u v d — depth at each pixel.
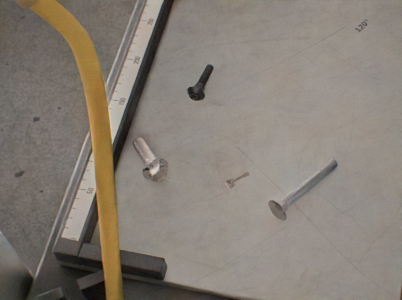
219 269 0.777
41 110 1.947
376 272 0.760
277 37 0.903
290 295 0.758
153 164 0.813
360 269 0.763
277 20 0.915
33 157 1.885
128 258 0.770
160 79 0.891
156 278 0.774
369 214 0.790
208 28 0.919
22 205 1.826
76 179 0.852
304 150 0.831
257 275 0.770
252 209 0.804
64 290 0.793
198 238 0.795
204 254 0.786
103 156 0.547
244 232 0.793
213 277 0.774
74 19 0.487
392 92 0.854
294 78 0.875
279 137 0.841
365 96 0.855
